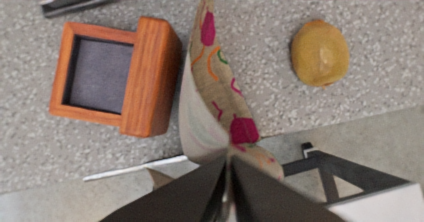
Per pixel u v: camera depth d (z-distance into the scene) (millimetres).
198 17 361
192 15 414
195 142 296
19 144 412
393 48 411
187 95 260
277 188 108
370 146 1300
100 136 411
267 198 101
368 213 599
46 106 413
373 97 409
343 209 599
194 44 371
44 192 1307
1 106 413
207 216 101
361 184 764
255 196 103
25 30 416
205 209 97
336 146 1302
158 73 299
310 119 409
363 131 1302
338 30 379
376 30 412
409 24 412
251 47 413
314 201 98
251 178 117
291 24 413
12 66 415
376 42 411
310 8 413
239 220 122
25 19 416
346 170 839
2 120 413
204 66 399
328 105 409
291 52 391
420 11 412
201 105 200
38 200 1306
